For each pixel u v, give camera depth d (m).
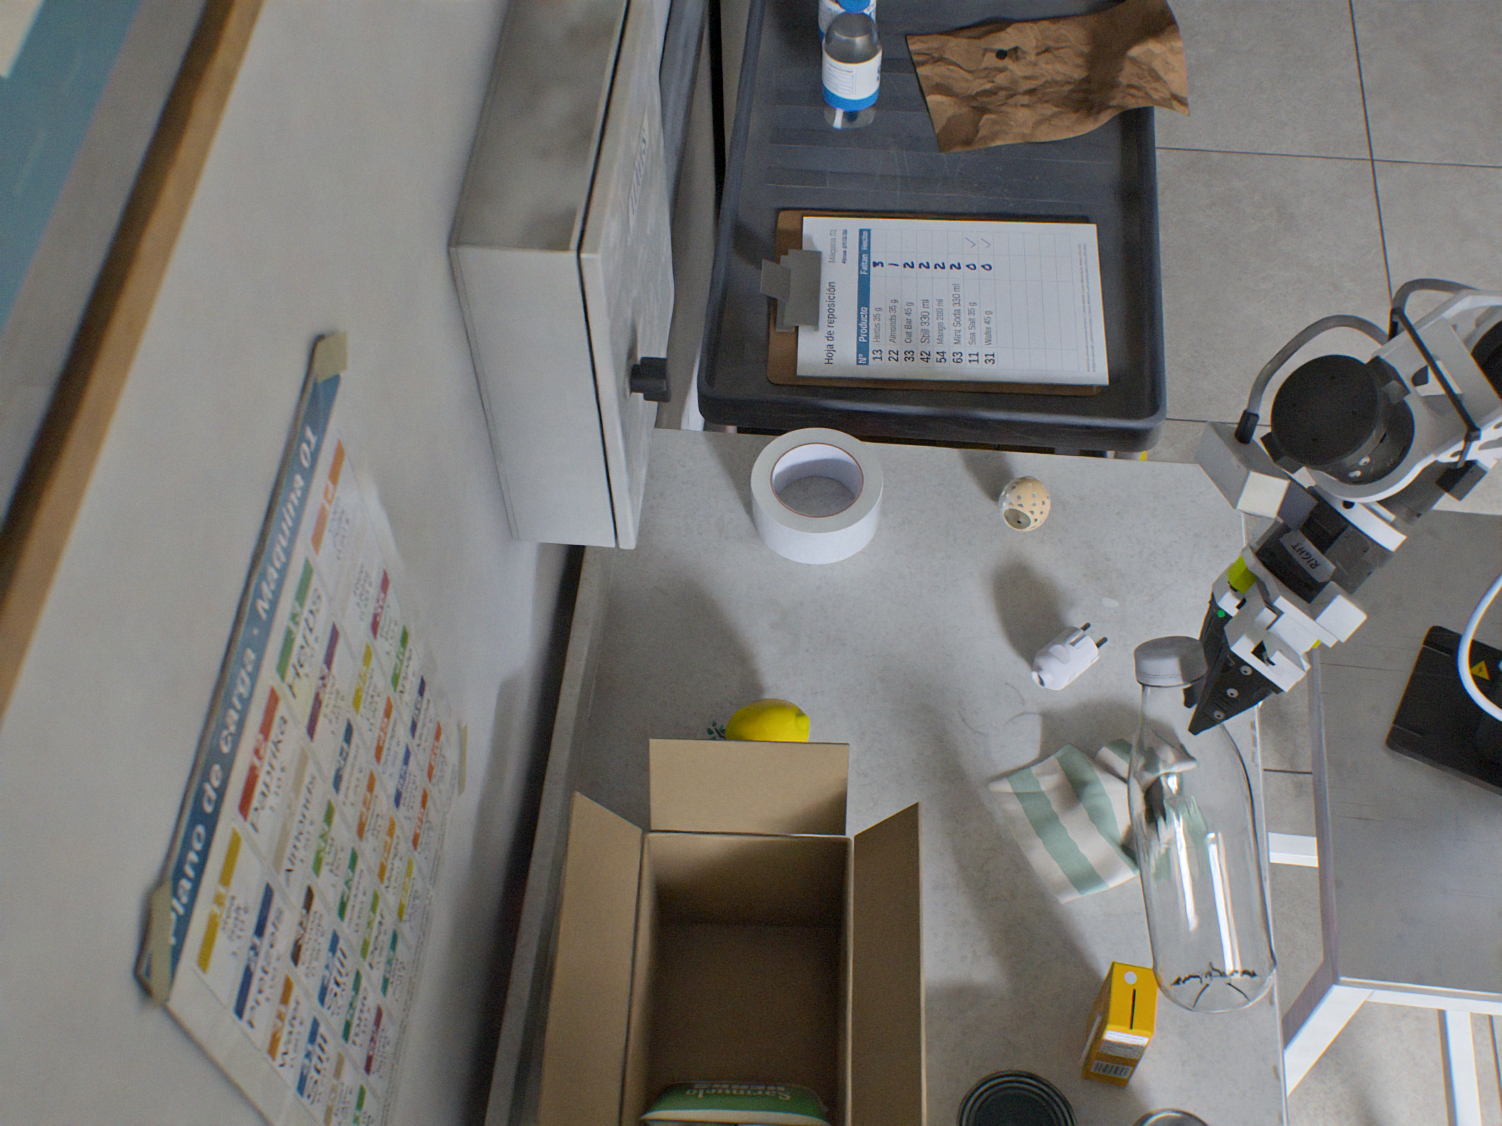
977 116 1.904
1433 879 1.400
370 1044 0.959
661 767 1.215
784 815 1.225
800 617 1.522
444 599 1.073
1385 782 1.446
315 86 0.767
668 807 1.226
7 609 0.479
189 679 0.670
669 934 1.359
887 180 1.863
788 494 1.593
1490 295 0.964
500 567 1.232
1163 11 1.947
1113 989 1.214
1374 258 2.950
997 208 1.840
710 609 1.527
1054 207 1.840
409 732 0.995
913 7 2.014
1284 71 3.202
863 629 1.514
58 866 0.569
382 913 0.965
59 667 0.560
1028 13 2.006
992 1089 1.267
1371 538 1.004
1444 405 1.014
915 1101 1.072
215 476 0.682
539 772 1.447
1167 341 2.857
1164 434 2.753
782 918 1.348
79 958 0.590
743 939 1.356
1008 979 1.343
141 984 0.645
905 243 1.806
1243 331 2.866
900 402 1.700
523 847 1.399
